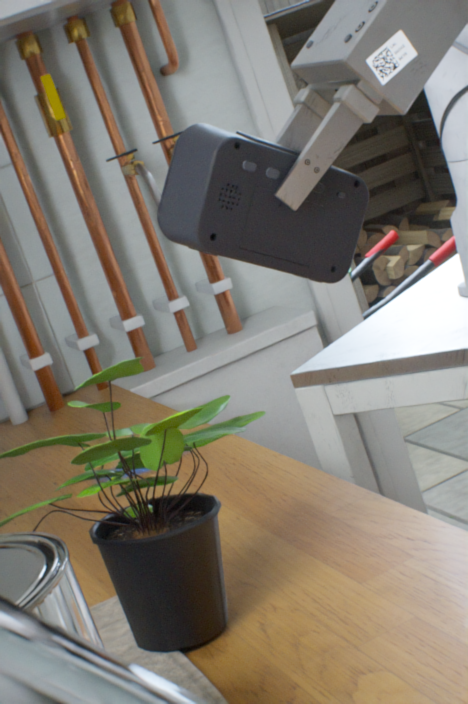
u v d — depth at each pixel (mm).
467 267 1319
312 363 1306
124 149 1684
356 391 1258
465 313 1285
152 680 63
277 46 5092
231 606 887
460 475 3554
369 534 924
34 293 1722
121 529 872
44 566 586
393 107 801
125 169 1670
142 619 835
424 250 5426
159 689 62
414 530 903
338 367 1259
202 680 785
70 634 61
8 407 1676
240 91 1800
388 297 3889
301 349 1728
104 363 1767
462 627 745
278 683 758
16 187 1703
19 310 1651
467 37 1252
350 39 794
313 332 1731
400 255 5391
